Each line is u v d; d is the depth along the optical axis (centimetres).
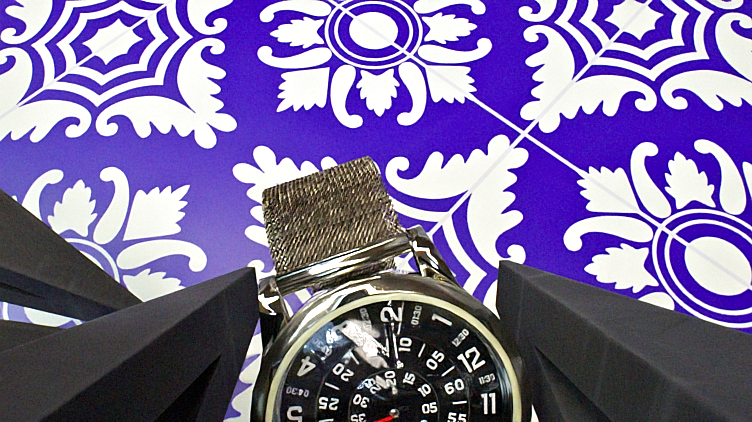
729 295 19.9
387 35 25.7
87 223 21.6
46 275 8.3
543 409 8.0
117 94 24.4
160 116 23.8
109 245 21.2
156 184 22.3
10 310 20.1
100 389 5.2
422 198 21.8
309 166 22.6
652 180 22.0
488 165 22.5
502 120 23.4
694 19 25.7
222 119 23.7
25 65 25.2
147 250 21.1
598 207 21.5
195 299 7.7
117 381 5.5
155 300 7.6
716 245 20.7
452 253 20.8
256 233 21.3
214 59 25.2
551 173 22.2
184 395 7.7
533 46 25.2
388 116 23.6
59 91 24.5
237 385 18.8
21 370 5.3
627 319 6.3
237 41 25.6
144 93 24.4
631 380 5.5
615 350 5.7
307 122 23.6
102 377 5.2
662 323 6.1
